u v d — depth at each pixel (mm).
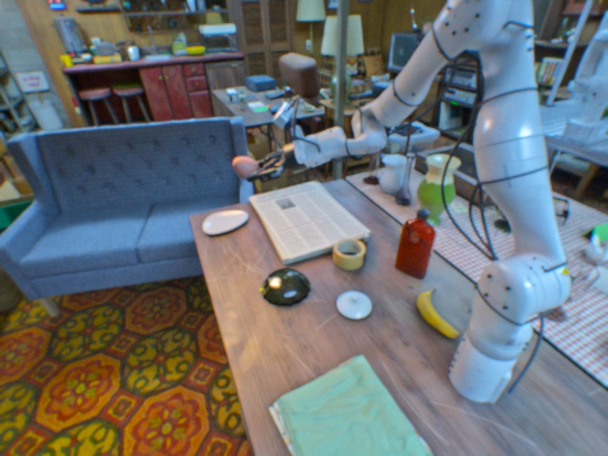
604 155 1546
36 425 1308
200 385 1428
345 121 2436
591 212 1170
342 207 1197
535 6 2798
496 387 602
